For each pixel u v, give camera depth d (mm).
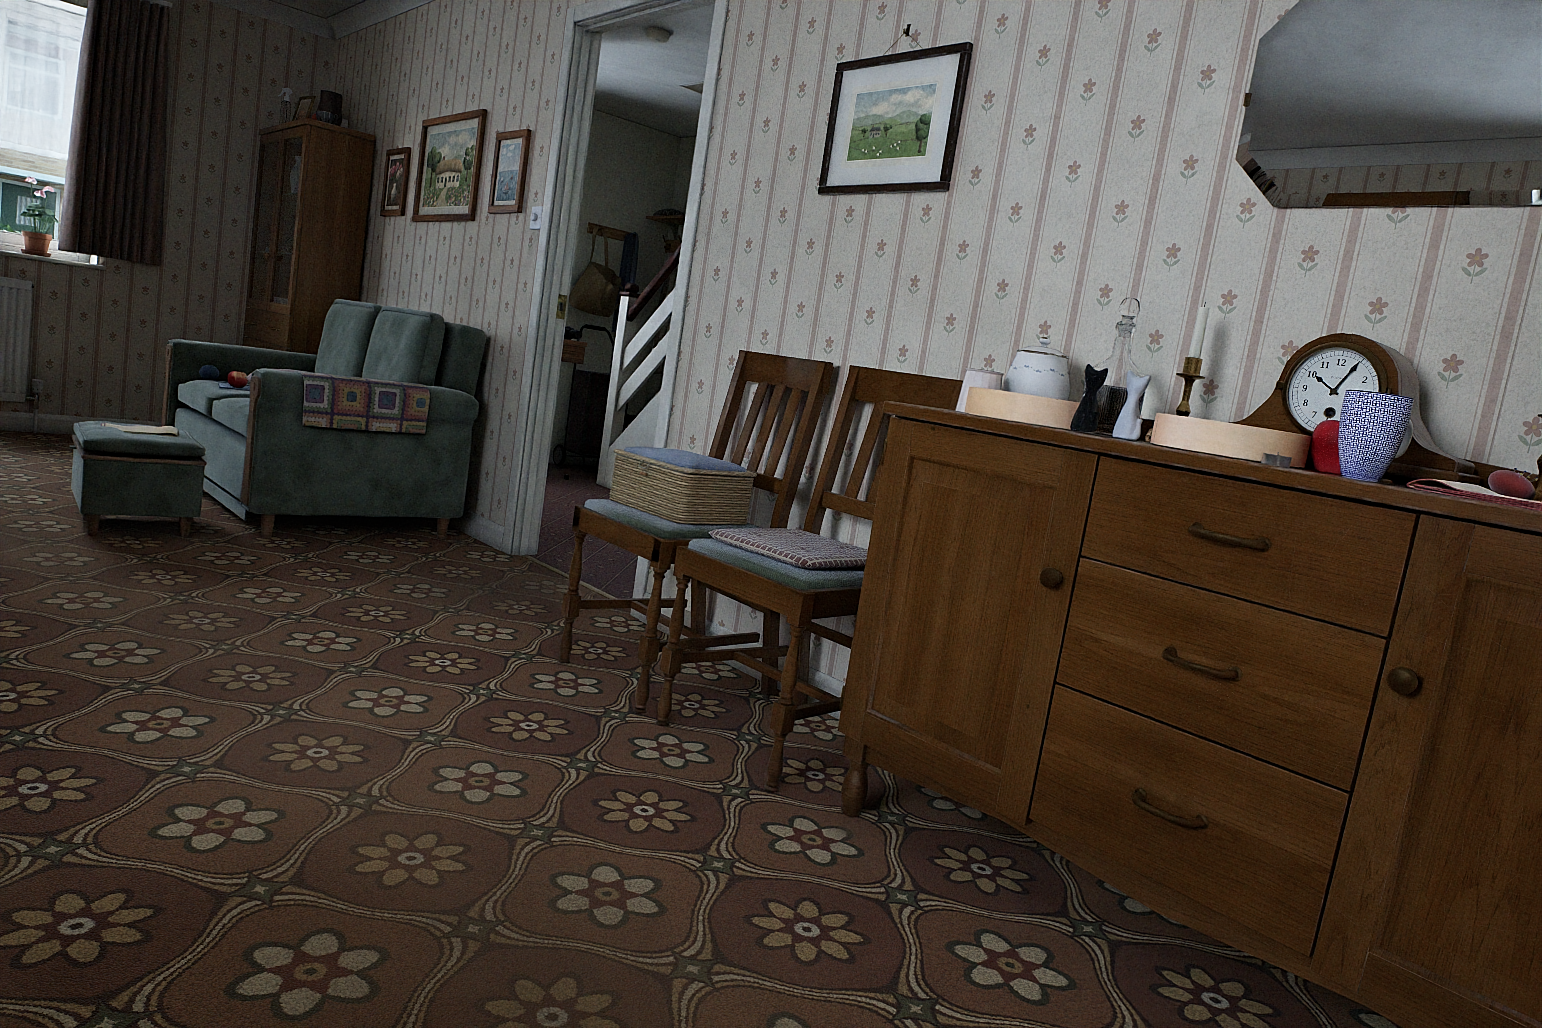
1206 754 1510
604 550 4405
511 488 4019
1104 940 1745
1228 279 1961
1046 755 1711
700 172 3170
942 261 2478
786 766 2305
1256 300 1921
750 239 3009
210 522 3791
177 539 3469
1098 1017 1516
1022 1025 1468
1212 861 1499
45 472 4219
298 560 3442
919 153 2526
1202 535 1478
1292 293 1873
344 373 4530
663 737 2365
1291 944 1414
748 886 1745
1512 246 1622
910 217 2556
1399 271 1742
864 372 2589
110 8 4928
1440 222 1698
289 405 3595
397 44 5024
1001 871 1947
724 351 3086
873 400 2572
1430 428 1703
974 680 1824
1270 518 1450
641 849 1817
